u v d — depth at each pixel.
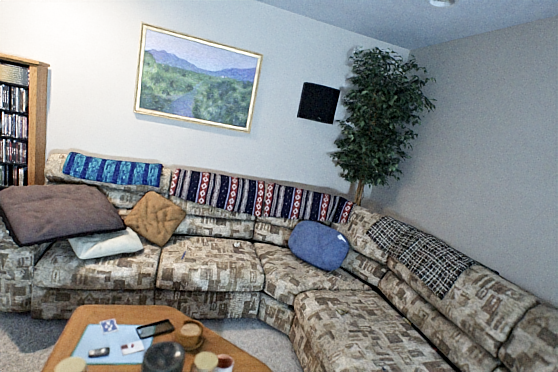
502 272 2.016
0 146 2.294
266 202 2.740
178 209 2.483
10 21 2.269
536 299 1.500
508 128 2.094
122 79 2.557
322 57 2.948
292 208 2.730
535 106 1.947
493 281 1.639
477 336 1.575
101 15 2.405
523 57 2.056
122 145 2.688
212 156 2.919
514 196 2.002
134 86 2.593
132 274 2.025
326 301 2.056
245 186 2.729
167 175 2.536
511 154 2.053
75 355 1.245
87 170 2.328
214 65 2.693
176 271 2.112
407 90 2.835
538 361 1.324
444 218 2.503
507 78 2.143
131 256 2.140
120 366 1.240
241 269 2.277
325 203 2.721
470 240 2.261
